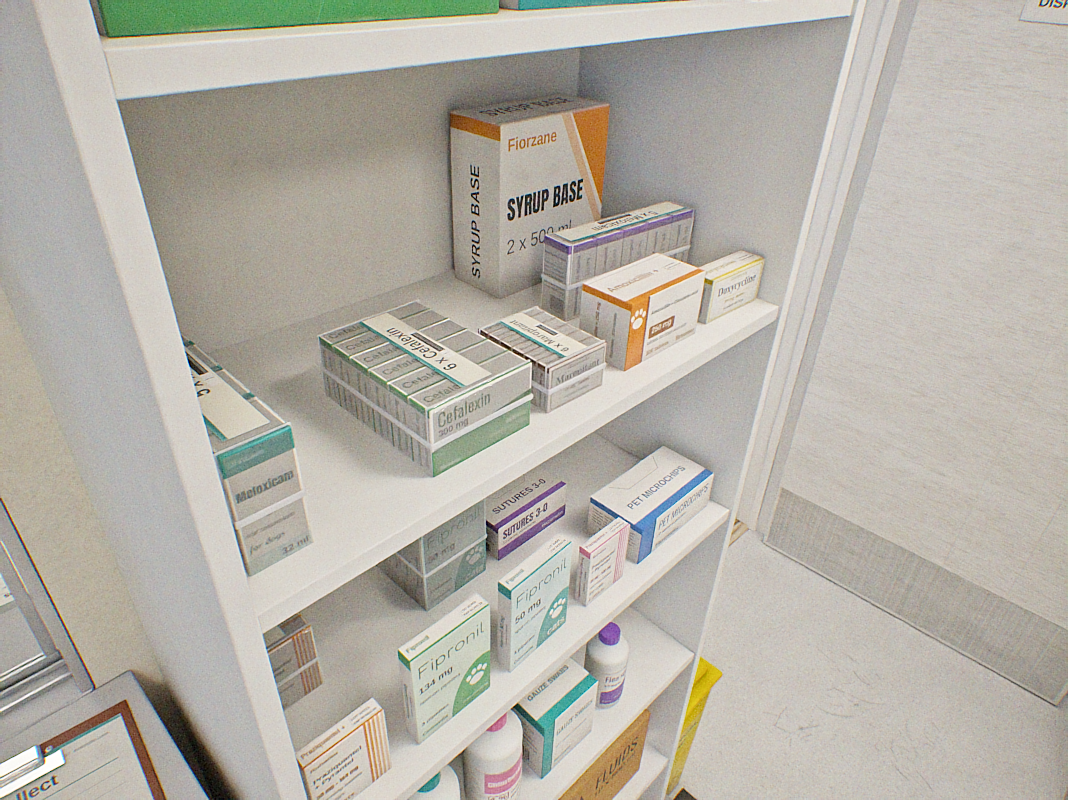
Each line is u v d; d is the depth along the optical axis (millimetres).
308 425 600
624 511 895
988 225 1605
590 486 1025
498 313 784
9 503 631
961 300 1703
